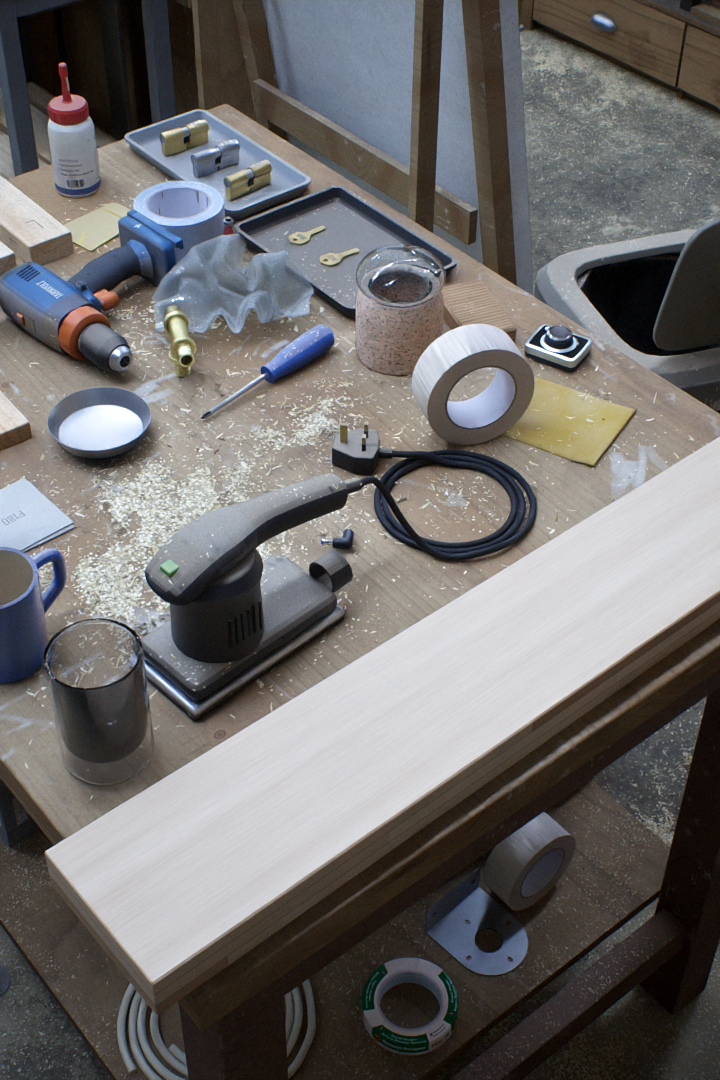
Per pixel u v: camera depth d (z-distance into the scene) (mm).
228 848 1164
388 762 1229
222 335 1756
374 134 2987
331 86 3016
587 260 2442
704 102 4124
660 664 1374
